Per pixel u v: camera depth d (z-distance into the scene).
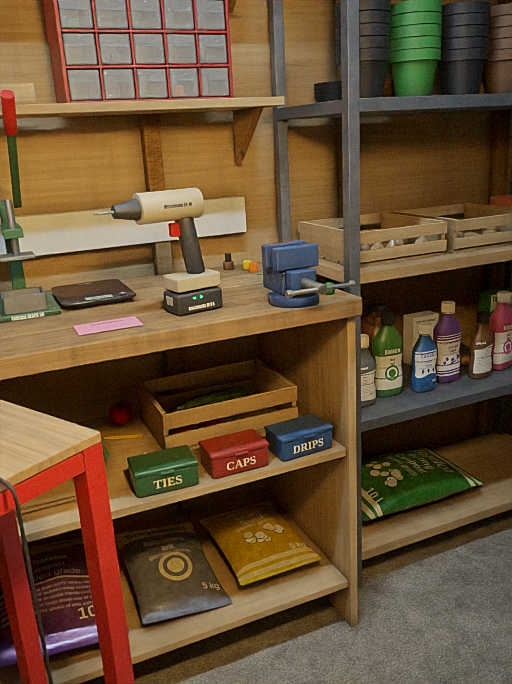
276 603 1.615
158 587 1.601
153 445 1.639
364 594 1.835
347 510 1.619
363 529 1.929
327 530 1.747
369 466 2.076
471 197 2.214
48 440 0.941
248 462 1.481
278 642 1.679
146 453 1.468
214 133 1.798
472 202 2.221
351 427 1.544
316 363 1.638
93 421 1.801
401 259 1.690
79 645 1.446
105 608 1.024
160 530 1.826
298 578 1.701
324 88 1.715
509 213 1.917
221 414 1.609
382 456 2.145
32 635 1.259
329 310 1.399
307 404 1.728
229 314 1.351
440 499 2.061
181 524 1.877
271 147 1.876
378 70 1.538
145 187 1.759
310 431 1.532
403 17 1.552
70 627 1.470
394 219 1.906
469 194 2.207
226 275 1.734
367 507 1.918
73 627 1.471
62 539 1.926
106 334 1.257
